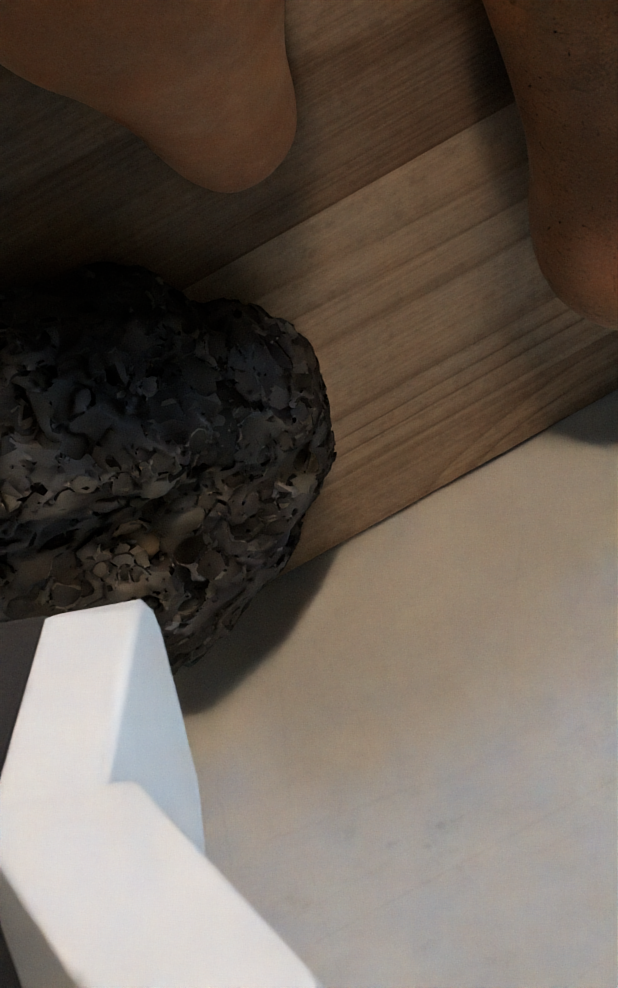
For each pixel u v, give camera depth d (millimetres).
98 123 348
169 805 79
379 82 369
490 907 432
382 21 356
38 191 355
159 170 364
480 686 467
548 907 427
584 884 427
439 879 441
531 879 432
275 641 498
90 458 357
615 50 325
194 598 409
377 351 440
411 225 408
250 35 274
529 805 443
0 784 67
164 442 362
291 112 331
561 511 487
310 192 387
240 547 402
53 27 254
